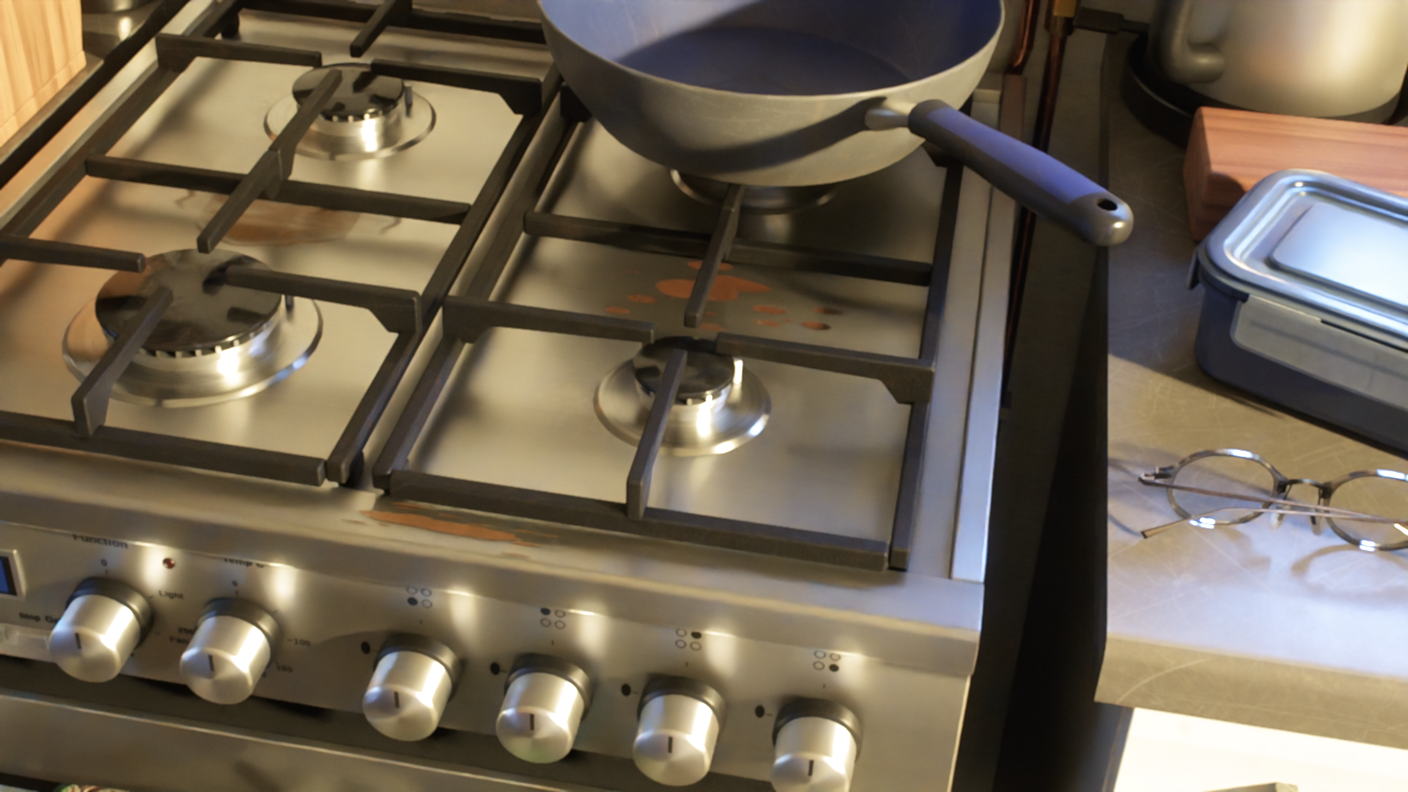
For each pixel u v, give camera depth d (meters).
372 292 0.957
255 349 0.981
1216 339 0.904
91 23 1.283
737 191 1.058
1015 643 1.618
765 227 1.114
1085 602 1.075
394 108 1.185
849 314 1.040
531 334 1.011
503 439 0.933
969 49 1.133
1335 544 0.824
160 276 0.994
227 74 1.248
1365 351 0.848
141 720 0.961
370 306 0.962
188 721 0.960
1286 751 0.816
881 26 1.201
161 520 0.868
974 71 1.047
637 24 1.195
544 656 0.884
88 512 0.874
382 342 0.998
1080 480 1.219
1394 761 0.808
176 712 0.973
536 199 1.093
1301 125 1.058
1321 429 0.895
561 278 1.058
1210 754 0.825
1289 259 0.892
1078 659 1.069
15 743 0.990
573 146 1.186
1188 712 0.780
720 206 1.130
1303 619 0.783
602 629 0.876
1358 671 0.759
